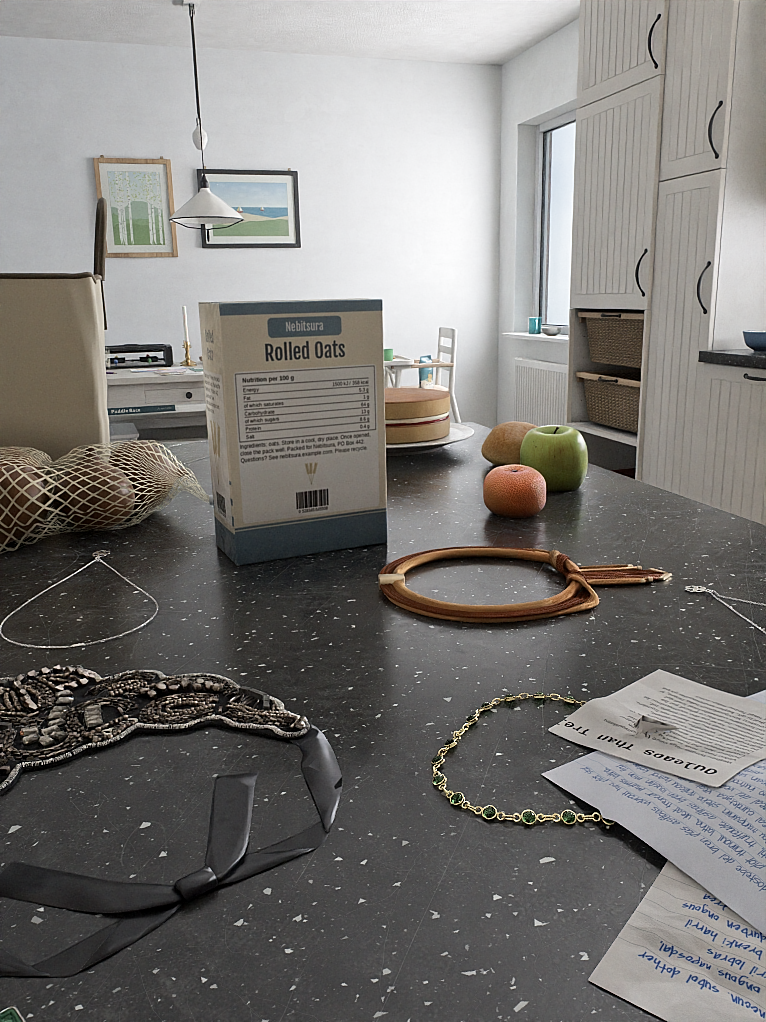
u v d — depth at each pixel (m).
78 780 0.383
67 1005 0.261
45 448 0.895
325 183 5.292
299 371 0.667
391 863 0.323
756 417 2.663
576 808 0.354
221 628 0.555
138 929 0.291
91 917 0.298
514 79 5.286
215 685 0.459
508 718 0.430
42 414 0.885
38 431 0.887
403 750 0.402
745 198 2.787
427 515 0.826
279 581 0.644
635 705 0.439
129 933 0.289
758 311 2.907
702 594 0.598
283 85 5.085
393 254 5.525
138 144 4.932
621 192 3.257
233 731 0.423
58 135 4.801
